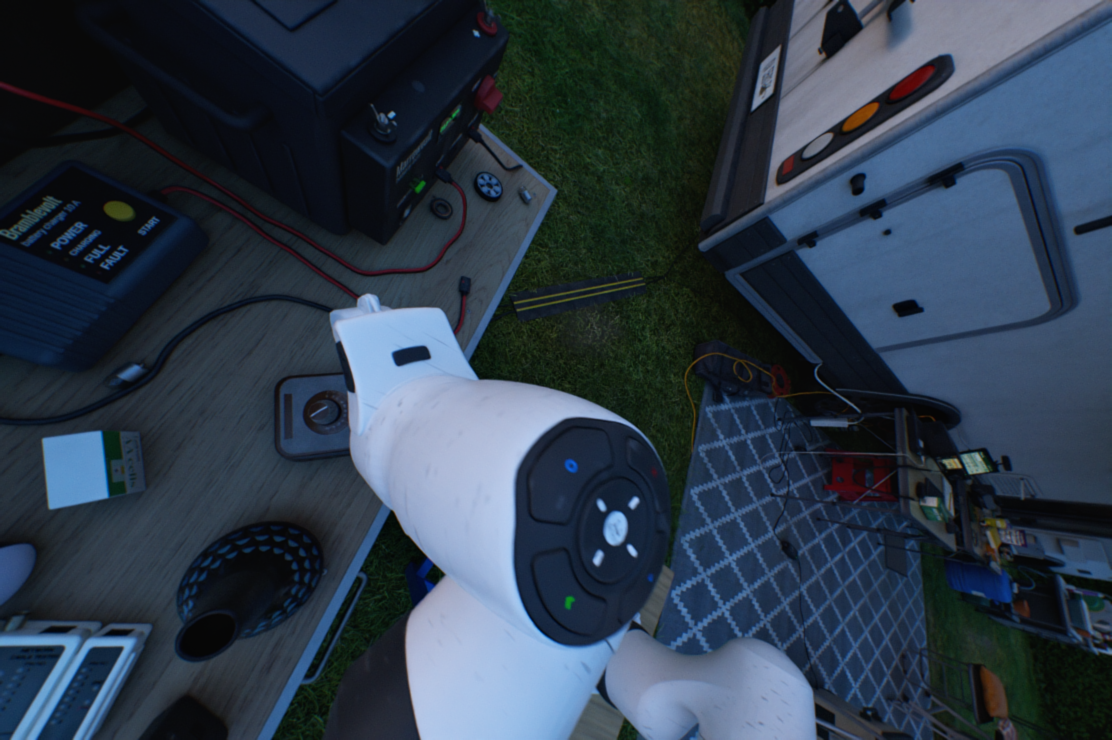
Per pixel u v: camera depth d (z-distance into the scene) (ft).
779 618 6.660
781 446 7.788
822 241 4.256
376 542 3.262
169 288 1.147
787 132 4.561
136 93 1.182
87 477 0.882
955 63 2.951
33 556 0.899
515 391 0.406
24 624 0.866
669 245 6.720
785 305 5.319
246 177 1.275
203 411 1.142
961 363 5.300
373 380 0.585
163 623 1.021
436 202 1.689
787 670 1.222
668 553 5.378
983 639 14.184
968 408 6.185
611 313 5.575
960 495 7.449
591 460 0.318
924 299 4.498
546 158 5.364
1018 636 17.728
